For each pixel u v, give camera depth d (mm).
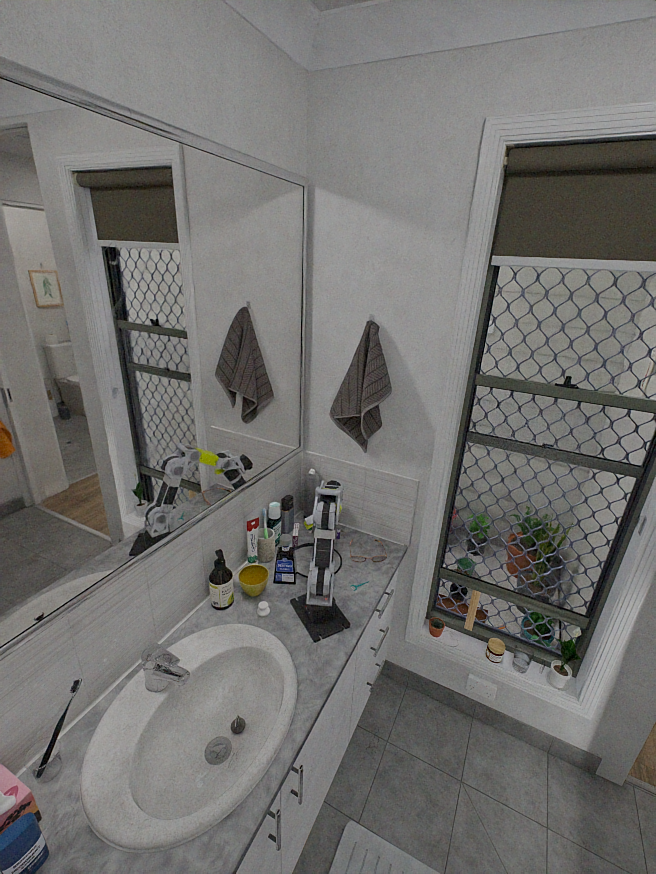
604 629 1421
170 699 1047
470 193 1171
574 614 1551
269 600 1356
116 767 884
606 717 1524
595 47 966
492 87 1073
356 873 1319
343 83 1223
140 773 929
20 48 632
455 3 1012
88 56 716
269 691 1152
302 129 1291
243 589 1345
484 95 1085
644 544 1263
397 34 1107
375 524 1693
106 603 989
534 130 1054
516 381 1372
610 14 931
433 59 1109
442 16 1044
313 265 1452
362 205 1312
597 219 1111
